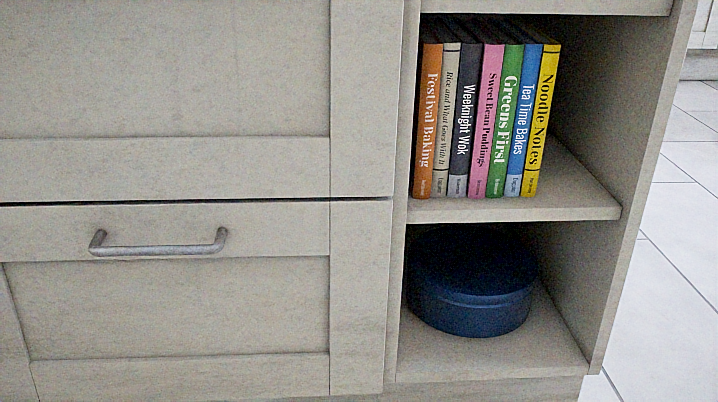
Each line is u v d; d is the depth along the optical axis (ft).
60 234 2.160
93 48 1.895
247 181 2.120
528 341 2.868
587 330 2.752
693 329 3.832
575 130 2.845
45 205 2.111
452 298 2.800
